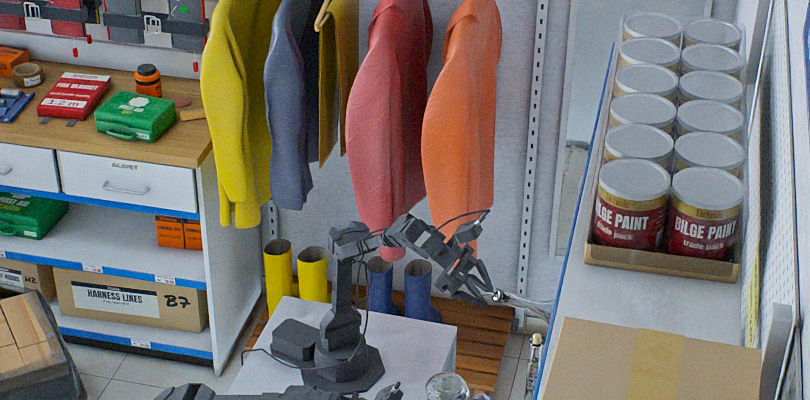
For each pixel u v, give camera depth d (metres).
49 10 4.100
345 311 3.066
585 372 1.291
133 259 4.299
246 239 4.507
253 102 3.961
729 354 1.317
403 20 3.645
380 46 3.491
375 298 4.195
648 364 1.301
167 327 4.456
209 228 4.108
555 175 4.258
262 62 3.933
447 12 4.028
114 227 4.457
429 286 4.189
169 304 4.396
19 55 4.358
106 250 4.341
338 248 2.849
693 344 1.330
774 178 1.820
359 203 3.715
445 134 3.543
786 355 1.398
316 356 3.127
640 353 1.316
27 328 3.911
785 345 1.350
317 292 4.257
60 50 4.411
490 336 4.457
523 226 4.356
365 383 3.117
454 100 3.494
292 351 3.186
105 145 3.975
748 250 2.097
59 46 4.403
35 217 4.344
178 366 4.462
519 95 4.128
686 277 1.795
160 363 4.474
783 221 1.622
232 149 3.779
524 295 4.513
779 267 1.594
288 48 3.571
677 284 1.781
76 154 4.011
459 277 2.575
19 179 4.121
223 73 3.642
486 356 4.368
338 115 3.972
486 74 3.832
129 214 4.526
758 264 1.876
